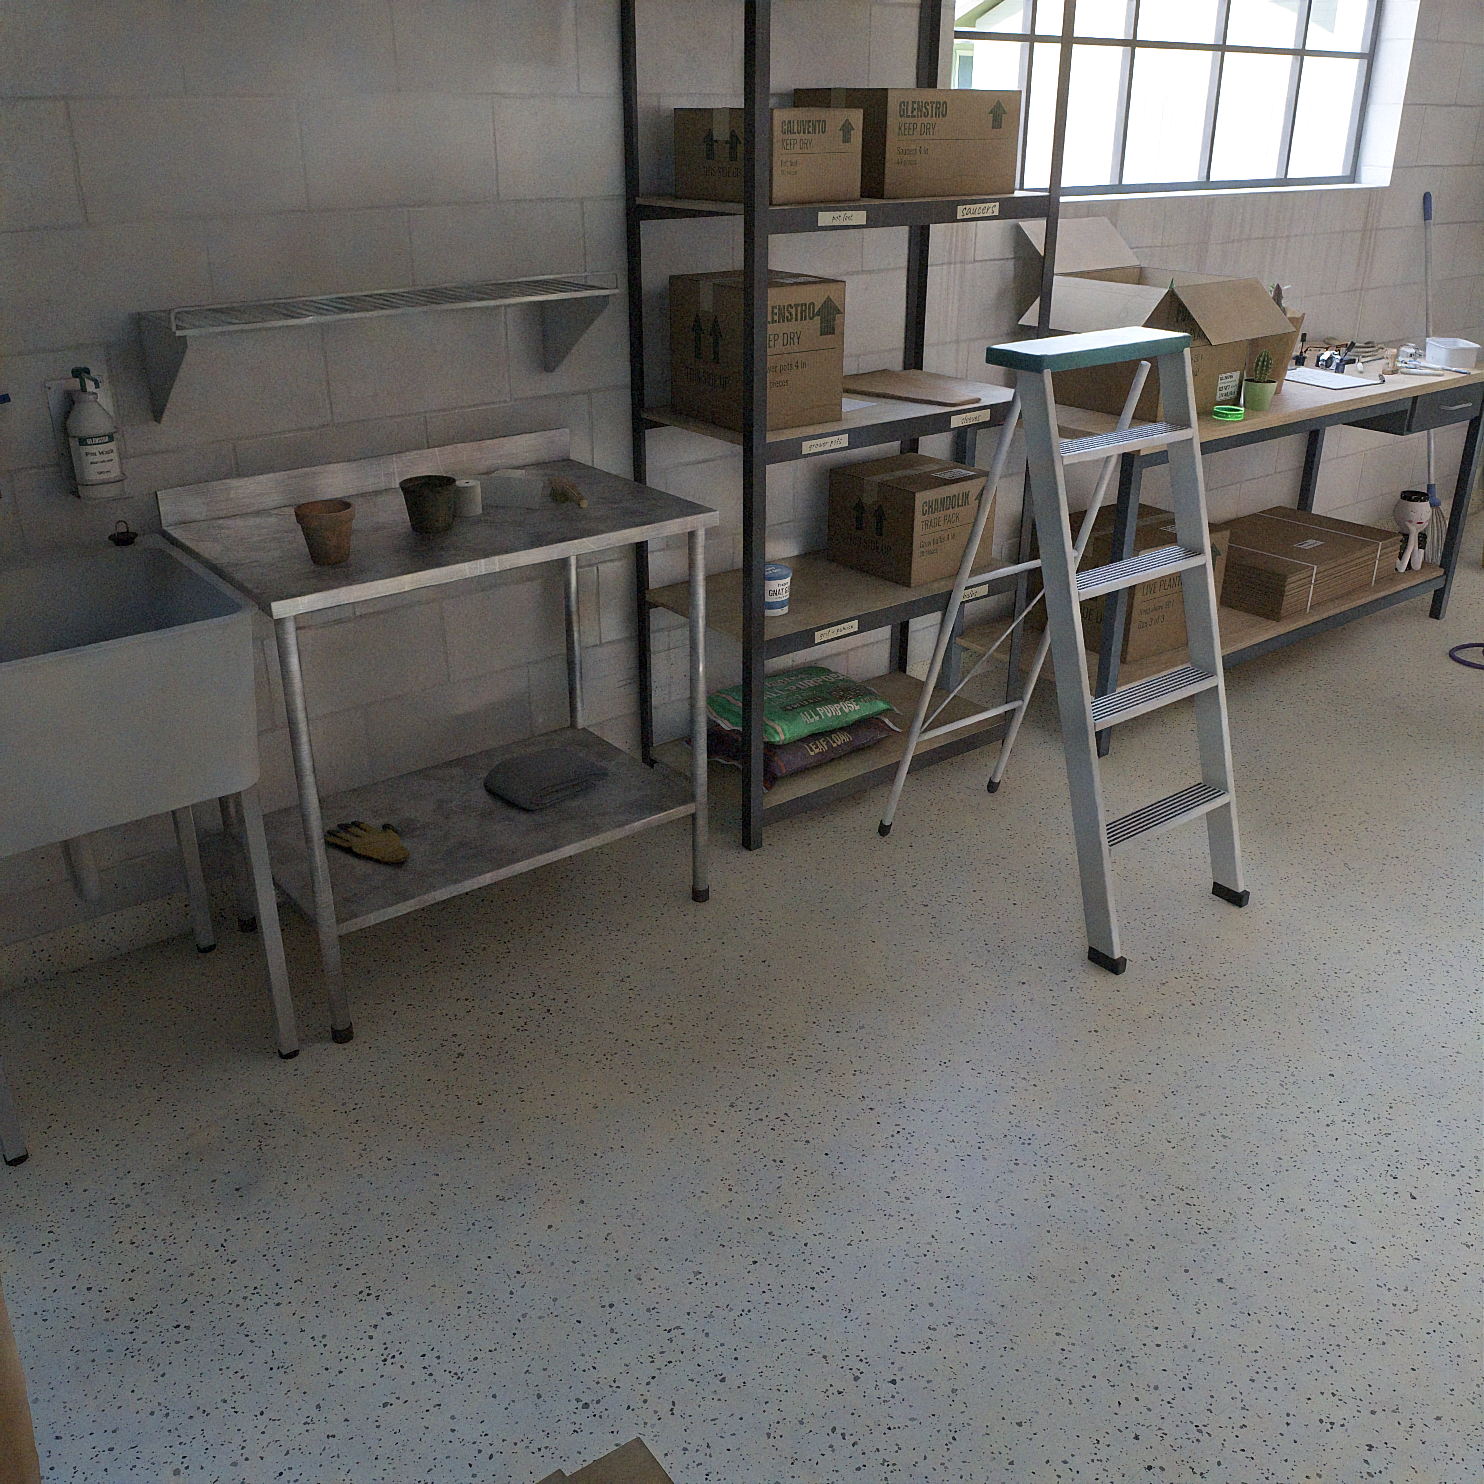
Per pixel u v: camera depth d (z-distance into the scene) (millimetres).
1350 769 3734
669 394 3301
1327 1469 1813
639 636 3470
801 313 2972
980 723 3755
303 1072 2564
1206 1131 2421
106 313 2495
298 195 2632
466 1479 1803
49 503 2542
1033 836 3392
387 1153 2368
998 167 3160
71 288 2446
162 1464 1817
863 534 3531
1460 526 4676
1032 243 3748
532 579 3238
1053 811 3511
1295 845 3352
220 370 2652
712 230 3222
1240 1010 2744
